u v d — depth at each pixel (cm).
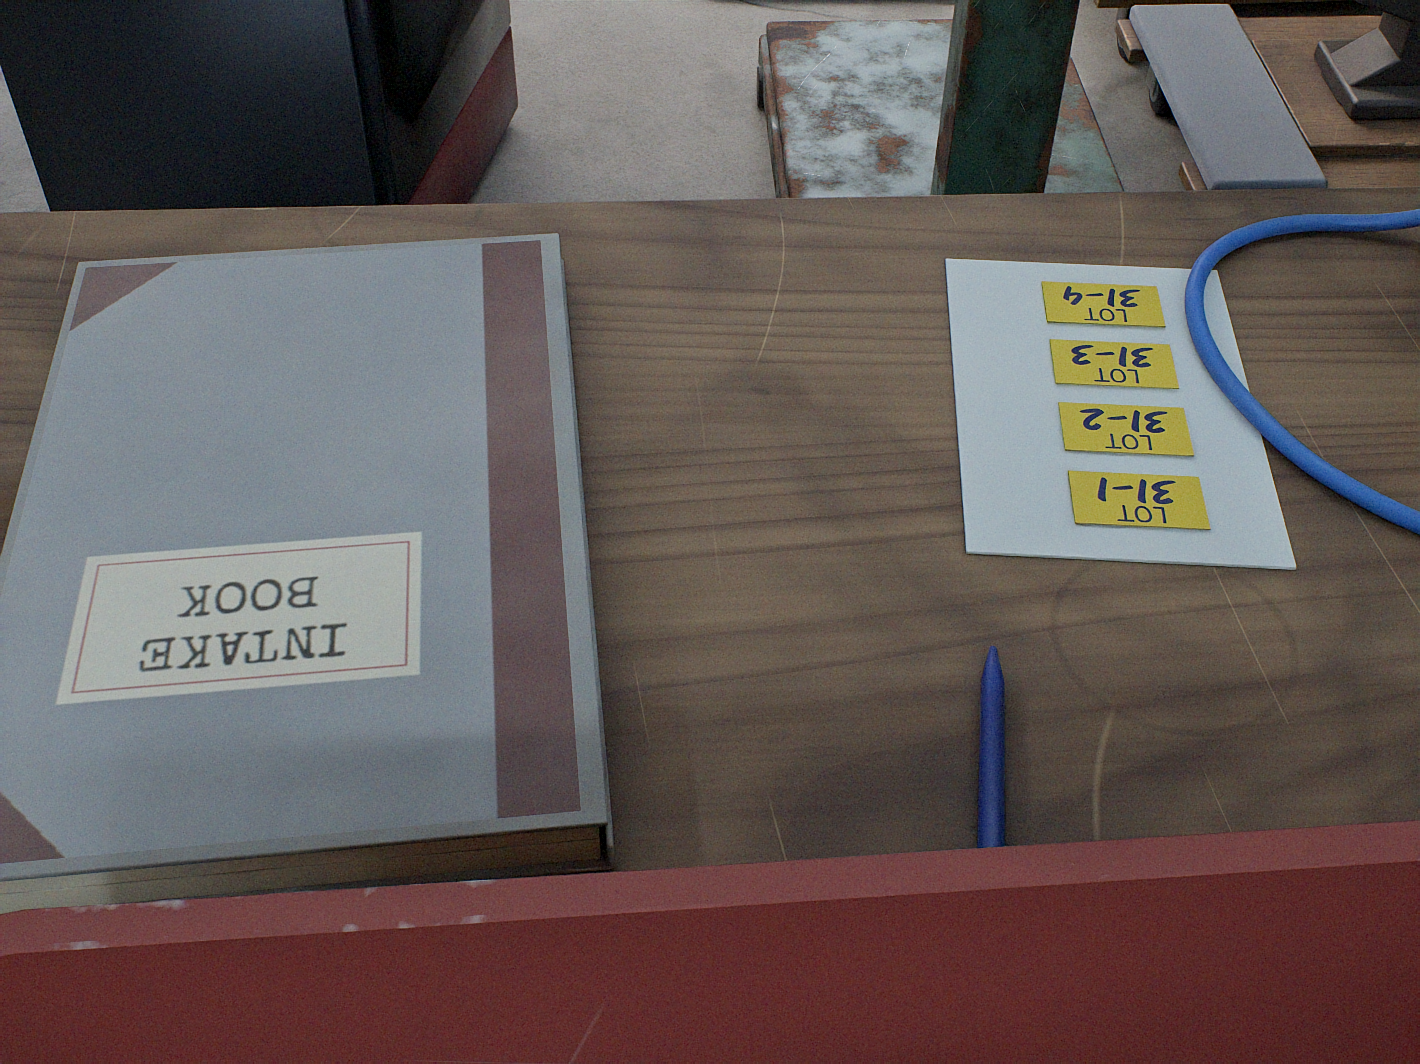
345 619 53.0
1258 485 61.3
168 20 181.3
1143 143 235.5
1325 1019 37.6
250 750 49.3
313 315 64.2
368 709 50.4
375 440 59.1
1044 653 55.6
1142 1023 37.0
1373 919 35.0
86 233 72.4
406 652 52.0
